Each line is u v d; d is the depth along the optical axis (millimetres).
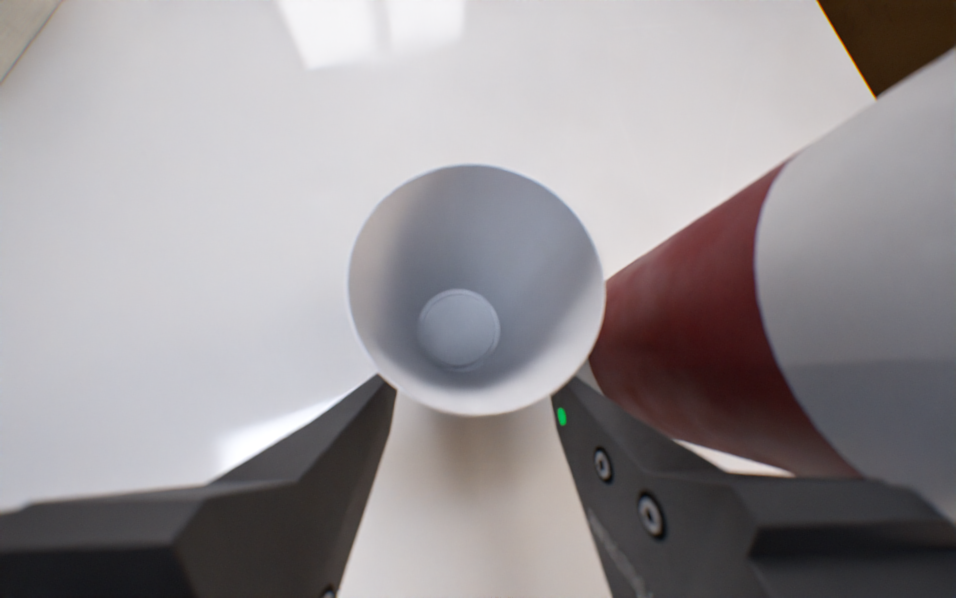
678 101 249
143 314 176
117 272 179
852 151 58
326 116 211
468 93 228
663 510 64
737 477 57
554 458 188
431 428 183
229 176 196
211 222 190
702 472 68
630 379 123
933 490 55
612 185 228
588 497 95
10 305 170
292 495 65
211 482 66
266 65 213
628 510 76
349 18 228
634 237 222
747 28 273
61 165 186
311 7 226
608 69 247
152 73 203
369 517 171
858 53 829
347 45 223
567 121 233
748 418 80
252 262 188
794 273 62
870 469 62
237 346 179
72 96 194
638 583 74
